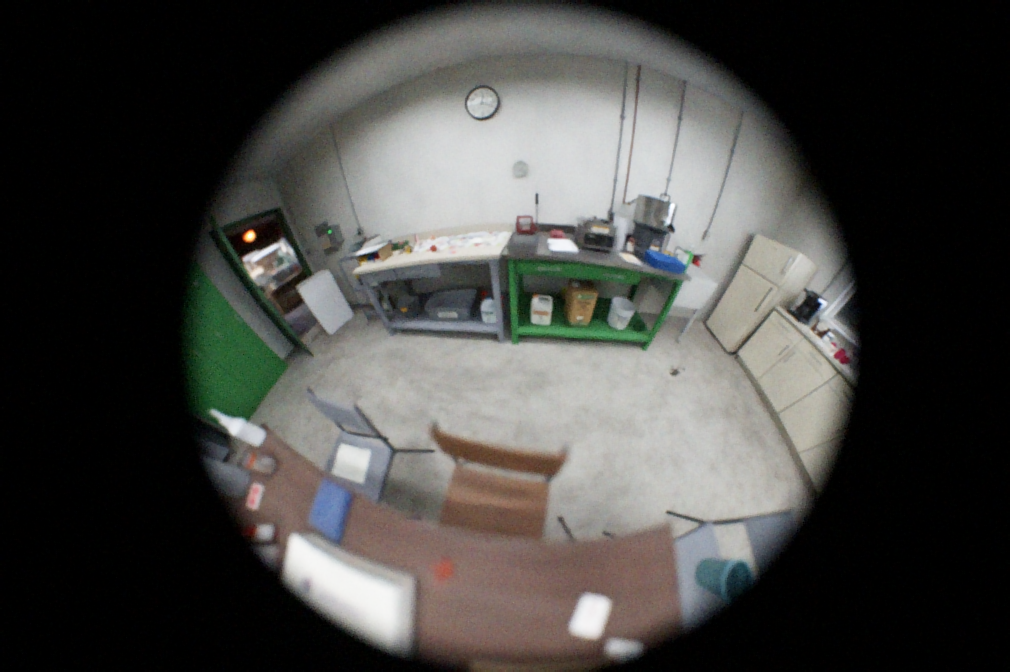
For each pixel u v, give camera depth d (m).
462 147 1.088
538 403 1.331
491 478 0.604
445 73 0.572
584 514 0.745
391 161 1.108
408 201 1.440
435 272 1.299
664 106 0.581
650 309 2.108
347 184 1.187
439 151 1.100
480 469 0.979
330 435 0.983
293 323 2.304
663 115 0.639
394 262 1.232
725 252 1.304
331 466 0.519
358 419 0.499
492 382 1.474
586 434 1.131
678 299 1.336
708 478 0.706
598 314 1.836
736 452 0.755
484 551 0.260
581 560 0.234
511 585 0.199
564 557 0.245
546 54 0.468
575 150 1.054
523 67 0.563
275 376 1.253
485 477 0.606
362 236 1.686
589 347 1.728
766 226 0.878
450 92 0.705
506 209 1.520
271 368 1.193
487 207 1.514
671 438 1.001
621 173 1.118
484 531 0.446
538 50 0.437
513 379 1.493
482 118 0.884
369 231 1.648
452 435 0.447
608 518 0.703
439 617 0.124
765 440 0.711
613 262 1.073
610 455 1.000
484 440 1.127
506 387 1.439
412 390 1.396
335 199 1.282
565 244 1.302
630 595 0.146
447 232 1.693
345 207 1.381
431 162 1.171
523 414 1.270
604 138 0.928
